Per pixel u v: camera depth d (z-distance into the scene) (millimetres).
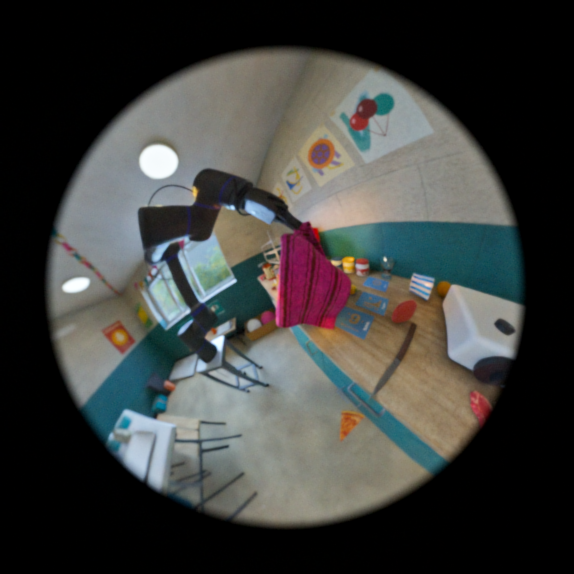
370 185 155
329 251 691
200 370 326
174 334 943
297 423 246
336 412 249
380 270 367
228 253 1223
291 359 935
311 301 254
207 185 93
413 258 156
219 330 1228
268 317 1466
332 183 299
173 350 913
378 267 373
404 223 132
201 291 1276
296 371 774
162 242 80
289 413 350
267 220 234
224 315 1412
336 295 220
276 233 1340
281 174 495
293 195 608
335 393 416
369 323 203
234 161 320
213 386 619
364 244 396
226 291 1348
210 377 370
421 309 93
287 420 285
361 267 396
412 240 132
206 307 554
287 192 632
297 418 292
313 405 380
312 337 263
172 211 66
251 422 258
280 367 870
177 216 82
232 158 272
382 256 322
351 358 153
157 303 778
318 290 233
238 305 1484
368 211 260
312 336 266
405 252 187
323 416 255
